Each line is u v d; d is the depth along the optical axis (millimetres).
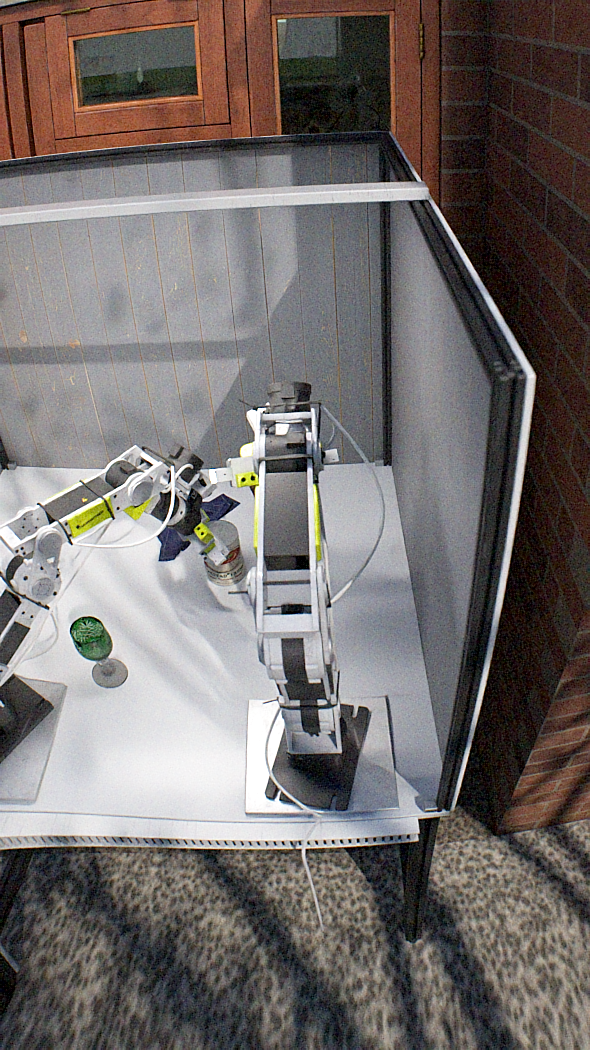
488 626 550
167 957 1108
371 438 1567
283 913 1173
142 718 906
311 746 797
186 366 1457
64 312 1385
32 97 1330
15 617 822
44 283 1355
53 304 1375
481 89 1381
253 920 1160
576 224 931
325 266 1388
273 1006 1049
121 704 928
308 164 1301
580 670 971
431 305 855
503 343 487
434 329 840
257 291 1399
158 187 1295
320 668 643
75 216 807
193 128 1390
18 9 1243
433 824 798
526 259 1191
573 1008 1044
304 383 912
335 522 1401
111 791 761
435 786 800
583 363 926
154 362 1448
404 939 1127
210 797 773
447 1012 1038
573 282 957
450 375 739
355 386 1507
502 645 1393
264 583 650
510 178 1265
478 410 600
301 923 1155
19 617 829
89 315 1392
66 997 1075
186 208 816
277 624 617
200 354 1448
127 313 1397
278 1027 1029
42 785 754
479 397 594
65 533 879
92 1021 1050
